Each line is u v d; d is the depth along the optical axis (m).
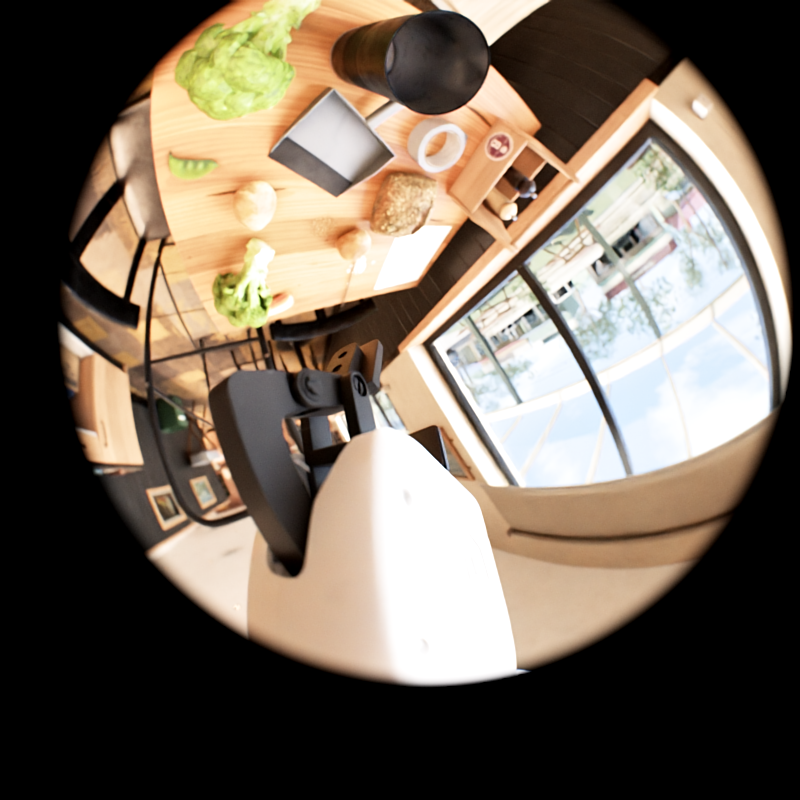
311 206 0.346
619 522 0.386
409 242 0.640
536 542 0.798
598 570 0.393
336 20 0.074
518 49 0.322
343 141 0.262
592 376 0.640
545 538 0.677
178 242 0.193
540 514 0.723
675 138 0.185
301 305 0.601
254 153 0.191
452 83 0.135
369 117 0.223
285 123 0.182
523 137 0.319
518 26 0.250
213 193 0.190
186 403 1.609
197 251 0.238
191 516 0.162
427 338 1.319
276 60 0.059
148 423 0.805
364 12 0.074
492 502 0.989
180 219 0.171
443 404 1.205
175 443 1.170
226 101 0.067
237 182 0.208
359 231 0.450
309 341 2.422
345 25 0.086
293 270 0.461
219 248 0.273
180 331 0.938
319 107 0.188
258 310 0.336
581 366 0.670
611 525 0.414
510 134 0.336
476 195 0.457
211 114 0.071
